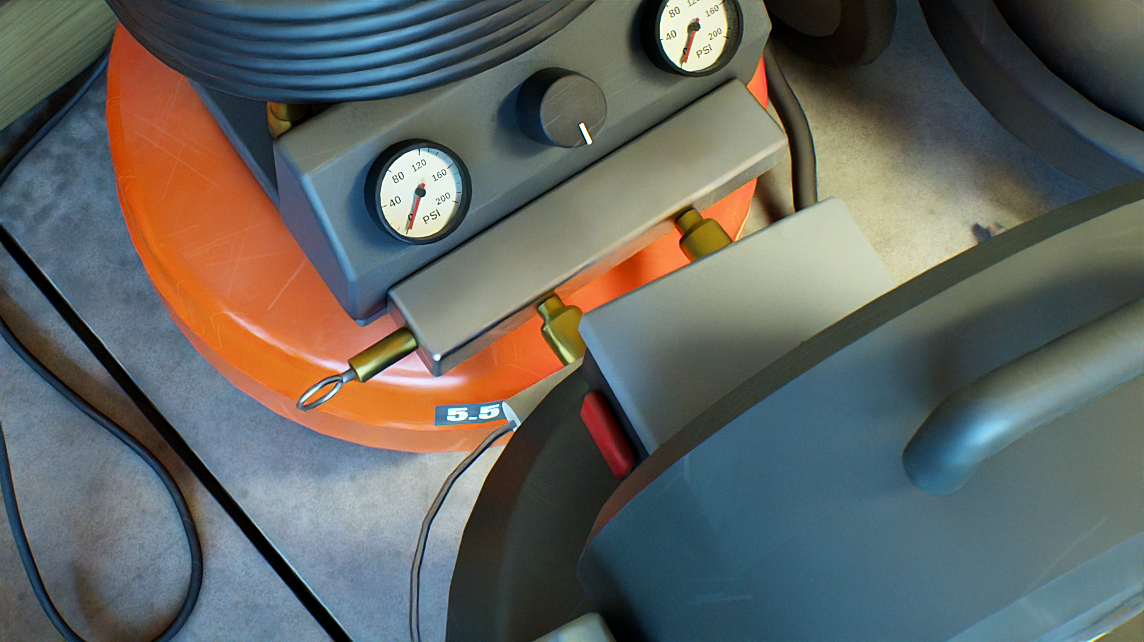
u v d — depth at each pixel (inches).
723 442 22.49
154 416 52.27
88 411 51.42
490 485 34.81
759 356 30.49
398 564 49.91
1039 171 53.99
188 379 52.00
